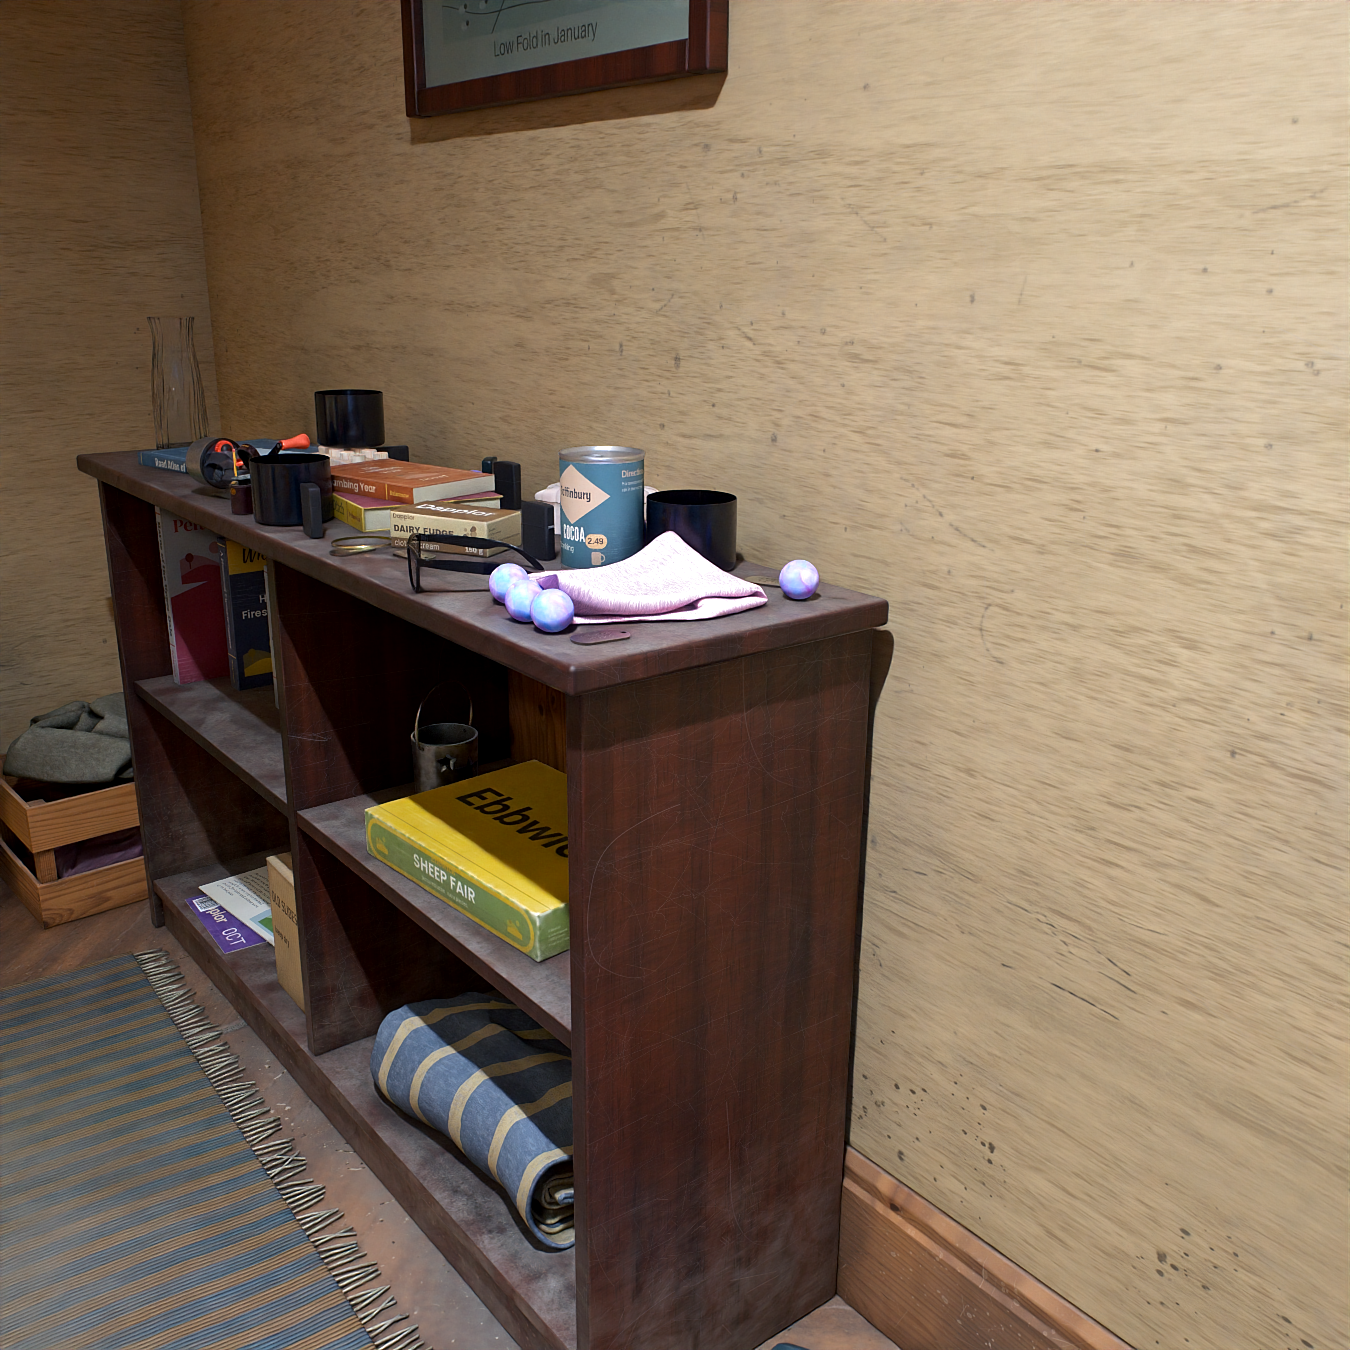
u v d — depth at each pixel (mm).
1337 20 833
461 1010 1616
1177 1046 1066
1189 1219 1087
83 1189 1588
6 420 2311
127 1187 1592
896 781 1265
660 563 1221
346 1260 1488
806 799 1220
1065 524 1061
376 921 1725
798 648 1164
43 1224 1530
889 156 1136
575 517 1258
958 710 1186
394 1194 1589
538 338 1617
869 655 1226
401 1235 1535
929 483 1166
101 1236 1512
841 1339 1395
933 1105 1305
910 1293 1353
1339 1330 996
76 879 2233
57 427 2365
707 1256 1291
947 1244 1302
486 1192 1472
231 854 2274
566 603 1062
